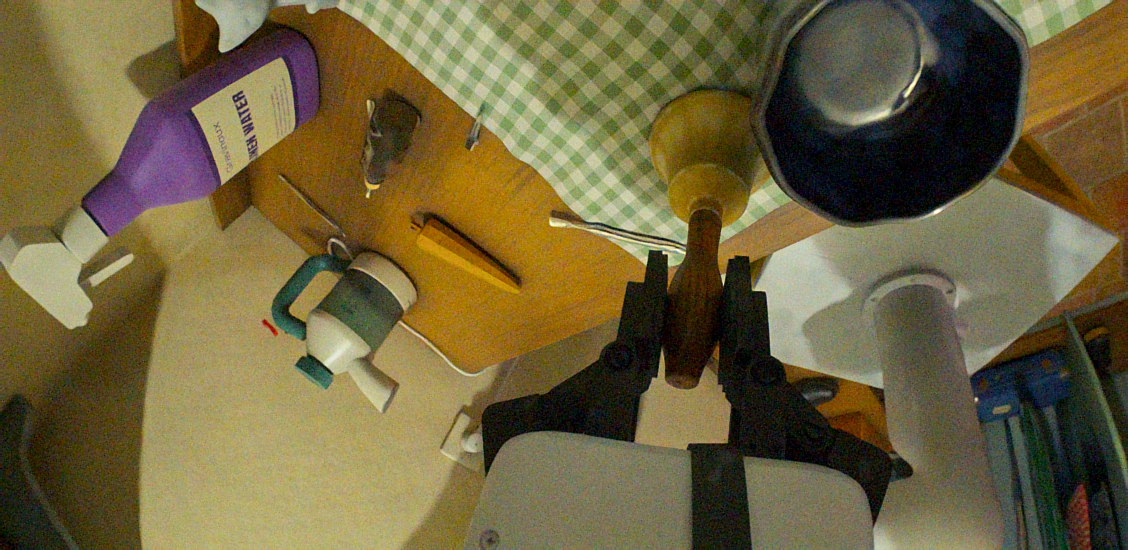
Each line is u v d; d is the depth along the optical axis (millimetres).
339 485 520
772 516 72
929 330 319
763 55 128
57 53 137
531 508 84
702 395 1125
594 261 353
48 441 269
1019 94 86
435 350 642
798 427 95
